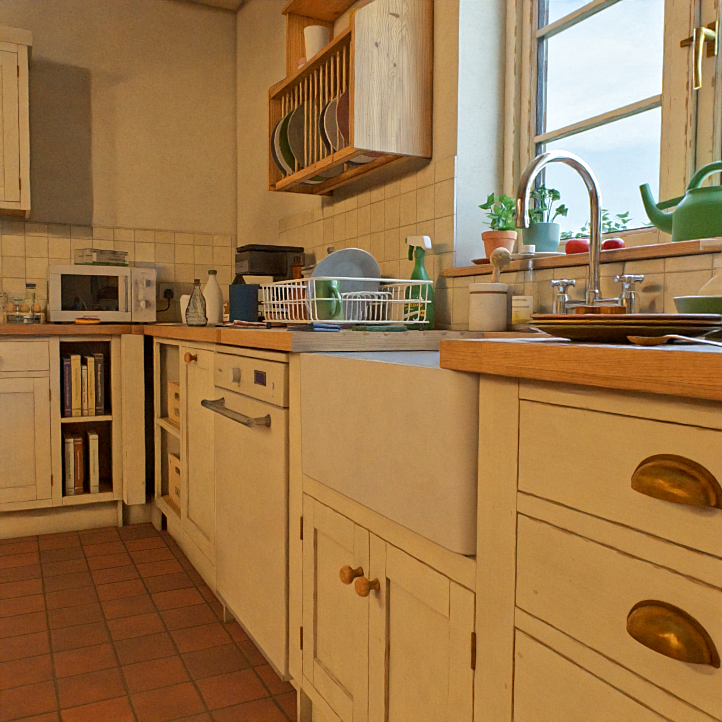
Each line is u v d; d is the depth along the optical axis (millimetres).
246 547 1838
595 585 748
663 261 1346
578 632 772
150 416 3732
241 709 1680
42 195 3440
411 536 1094
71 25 3456
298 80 2395
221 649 1987
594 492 747
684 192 1500
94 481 3088
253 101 3581
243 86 3727
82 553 2794
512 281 1752
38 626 2125
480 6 1978
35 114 3407
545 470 815
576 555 773
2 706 1684
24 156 3102
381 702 1195
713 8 1450
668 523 663
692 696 643
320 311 1702
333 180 2514
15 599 2329
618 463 717
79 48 3478
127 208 3622
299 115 2396
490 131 2016
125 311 3210
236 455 1903
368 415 1177
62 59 3446
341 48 2111
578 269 1548
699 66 1430
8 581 2488
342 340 1483
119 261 3382
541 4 1950
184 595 2375
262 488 1710
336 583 1373
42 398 2961
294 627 1563
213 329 1982
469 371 881
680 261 1312
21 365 2918
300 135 2409
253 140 3593
